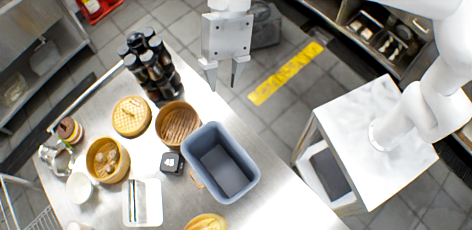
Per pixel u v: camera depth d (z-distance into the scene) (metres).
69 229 0.650
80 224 0.675
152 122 0.886
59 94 1.951
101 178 0.808
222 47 0.472
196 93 0.915
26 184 0.775
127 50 0.705
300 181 0.774
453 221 1.322
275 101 1.765
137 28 2.136
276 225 0.730
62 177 0.830
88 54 2.084
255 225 0.735
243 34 0.480
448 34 0.330
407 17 1.174
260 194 0.769
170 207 0.772
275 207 0.751
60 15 1.535
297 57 1.888
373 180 0.798
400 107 0.638
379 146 0.830
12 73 1.875
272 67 1.869
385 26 1.722
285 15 2.080
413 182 1.466
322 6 1.820
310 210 0.738
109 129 0.889
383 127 0.762
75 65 2.053
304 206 0.744
